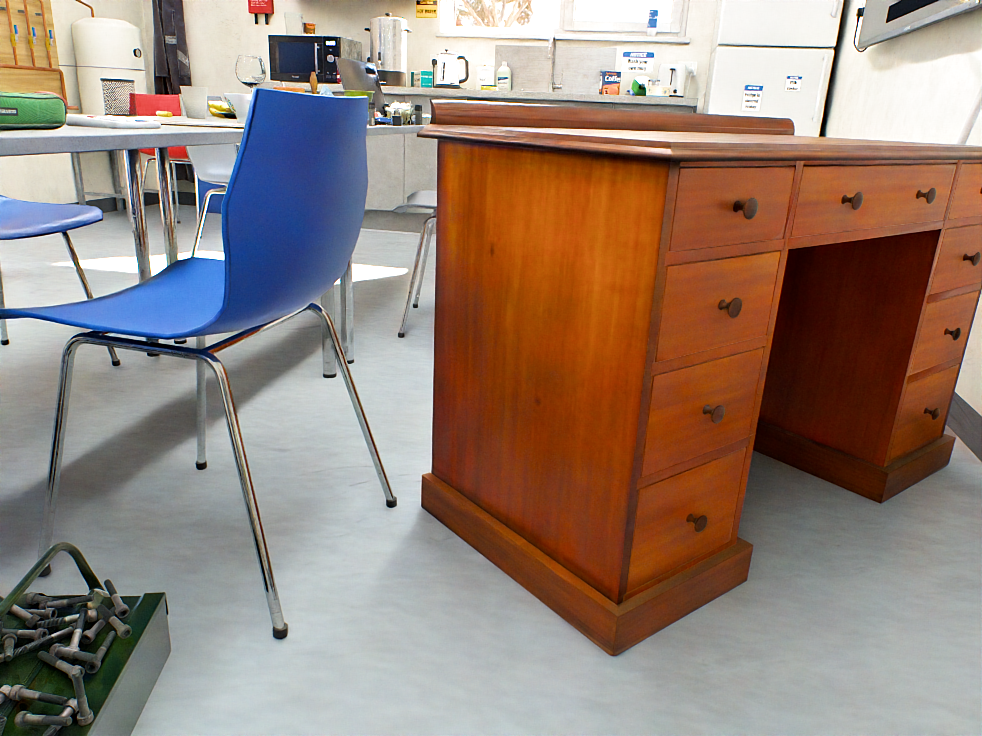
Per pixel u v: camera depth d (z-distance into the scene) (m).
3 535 1.377
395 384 2.216
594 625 1.154
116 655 0.950
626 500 1.082
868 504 1.632
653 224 0.958
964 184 1.473
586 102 4.323
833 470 1.711
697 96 4.709
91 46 4.569
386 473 1.675
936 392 1.707
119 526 1.423
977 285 1.673
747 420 1.218
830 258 1.655
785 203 1.103
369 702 1.029
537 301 1.167
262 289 1.066
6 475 1.592
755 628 1.215
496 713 1.020
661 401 1.055
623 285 1.017
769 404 1.841
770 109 4.023
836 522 1.552
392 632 1.168
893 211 1.321
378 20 4.520
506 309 1.233
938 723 1.036
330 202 1.156
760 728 1.014
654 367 1.023
